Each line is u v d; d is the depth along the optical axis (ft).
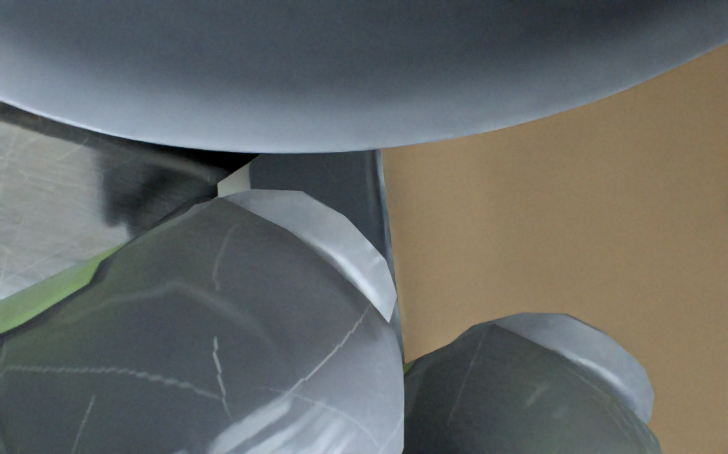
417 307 0.966
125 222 1.382
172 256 0.237
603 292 0.873
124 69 0.526
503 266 0.929
